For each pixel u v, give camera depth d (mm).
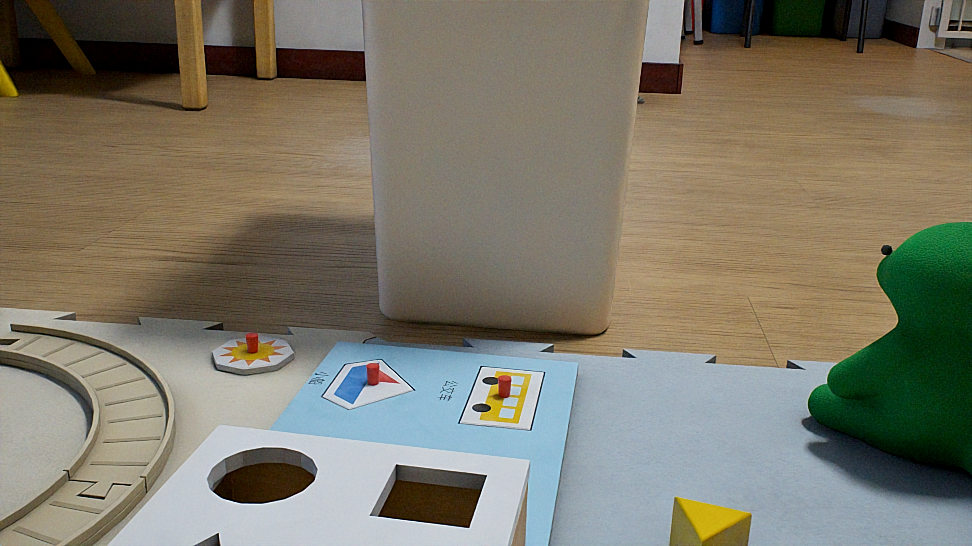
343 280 1044
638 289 1041
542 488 622
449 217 887
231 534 376
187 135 1756
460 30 825
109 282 1019
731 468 671
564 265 889
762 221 1309
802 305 1007
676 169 1596
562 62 823
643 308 987
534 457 659
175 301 972
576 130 842
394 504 446
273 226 1228
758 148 1777
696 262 1134
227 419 720
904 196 1461
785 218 1326
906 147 1822
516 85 835
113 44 2498
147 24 2483
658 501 629
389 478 419
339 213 1293
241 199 1347
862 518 616
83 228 1199
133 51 2498
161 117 1917
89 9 2487
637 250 1172
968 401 639
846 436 719
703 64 2987
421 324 931
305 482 451
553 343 896
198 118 1917
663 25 2347
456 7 818
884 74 2867
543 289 900
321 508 394
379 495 404
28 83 2285
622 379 803
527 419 710
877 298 1033
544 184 864
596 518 609
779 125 2010
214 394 758
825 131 1958
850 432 707
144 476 619
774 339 918
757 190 1473
